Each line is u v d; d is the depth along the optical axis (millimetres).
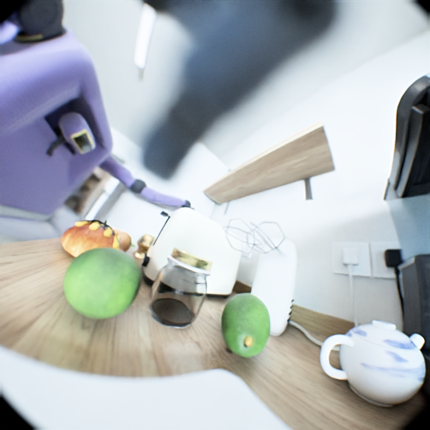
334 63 440
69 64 85
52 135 155
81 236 134
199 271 139
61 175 226
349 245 215
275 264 203
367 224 204
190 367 62
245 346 75
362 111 302
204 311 175
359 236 209
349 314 152
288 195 458
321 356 64
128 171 485
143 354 58
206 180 912
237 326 91
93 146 250
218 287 261
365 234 200
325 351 64
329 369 53
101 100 207
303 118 628
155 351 66
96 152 318
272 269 202
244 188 629
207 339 105
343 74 467
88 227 151
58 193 234
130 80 954
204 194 880
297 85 686
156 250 219
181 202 641
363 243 191
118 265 82
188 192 798
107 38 509
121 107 1330
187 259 140
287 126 738
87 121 237
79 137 194
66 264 102
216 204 981
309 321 191
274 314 158
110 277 71
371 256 171
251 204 622
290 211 414
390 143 197
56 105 123
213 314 174
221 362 75
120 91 1092
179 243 223
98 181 3178
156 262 200
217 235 284
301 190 418
